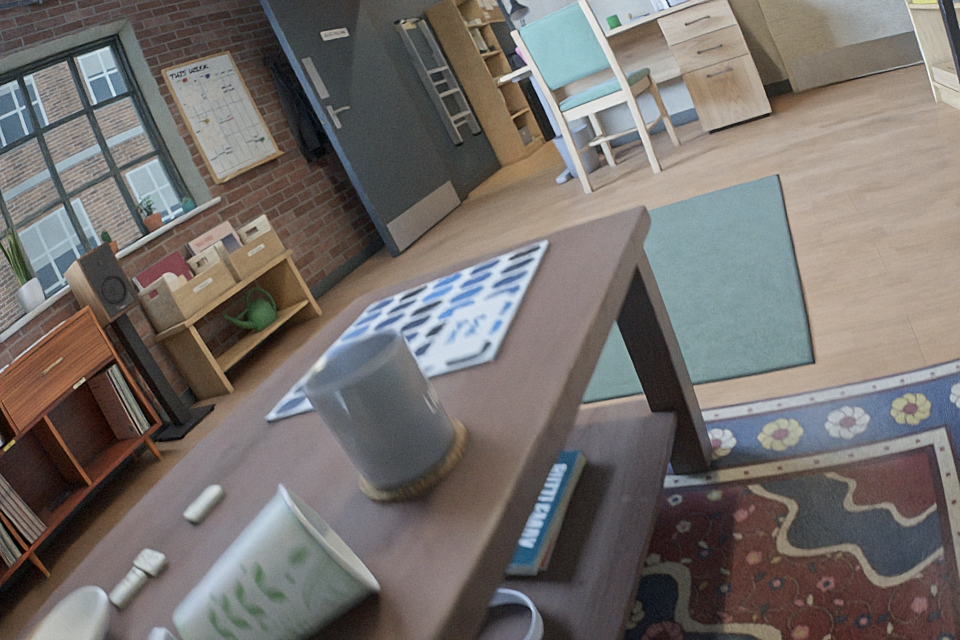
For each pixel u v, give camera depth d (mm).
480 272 810
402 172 3948
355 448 393
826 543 619
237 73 3457
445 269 940
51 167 2470
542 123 5965
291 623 275
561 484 759
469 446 422
